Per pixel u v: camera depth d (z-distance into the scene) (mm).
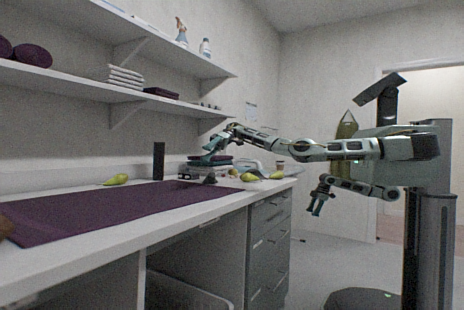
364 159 791
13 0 746
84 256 374
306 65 2655
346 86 2448
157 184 1019
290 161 2720
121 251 428
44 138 872
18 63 598
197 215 605
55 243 413
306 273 1719
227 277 949
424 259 885
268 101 2581
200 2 1581
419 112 3169
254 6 2232
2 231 391
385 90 926
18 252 377
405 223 991
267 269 1067
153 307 1079
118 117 1042
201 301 966
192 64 1299
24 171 810
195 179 1214
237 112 2034
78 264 366
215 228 982
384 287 1568
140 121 1218
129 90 863
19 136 812
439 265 865
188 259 1049
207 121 1562
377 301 1089
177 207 662
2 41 592
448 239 864
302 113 2665
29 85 769
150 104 1081
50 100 884
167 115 1370
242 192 909
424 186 853
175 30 1400
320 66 2580
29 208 610
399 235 2530
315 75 2604
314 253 2047
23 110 818
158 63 1296
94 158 1027
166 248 1116
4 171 782
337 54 2498
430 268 872
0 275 312
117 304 541
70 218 539
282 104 2782
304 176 2638
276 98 2774
